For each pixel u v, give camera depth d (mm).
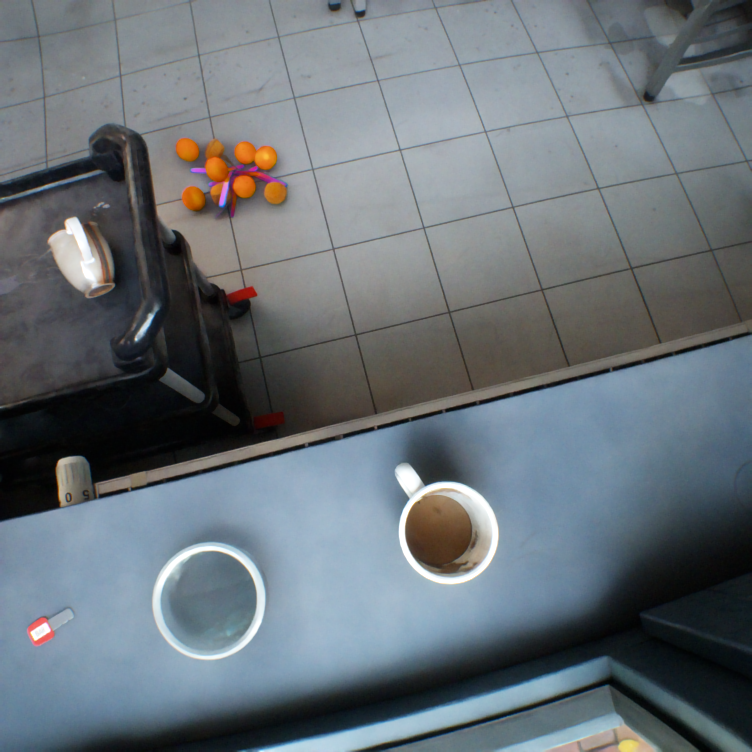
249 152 1806
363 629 522
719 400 573
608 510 547
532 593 529
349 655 517
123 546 542
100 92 1961
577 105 1924
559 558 536
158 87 1959
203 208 1833
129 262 944
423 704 469
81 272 862
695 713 323
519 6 2043
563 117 1913
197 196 1766
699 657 392
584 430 567
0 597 529
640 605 524
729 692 328
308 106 1928
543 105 1923
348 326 1729
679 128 1903
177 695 507
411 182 1850
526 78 1953
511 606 526
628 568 533
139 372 866
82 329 916
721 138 1894
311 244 1798
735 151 1881
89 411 1184
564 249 1786
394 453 562
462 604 527
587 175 1853
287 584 533
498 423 569
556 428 567
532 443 564
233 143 1894
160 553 540
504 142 1885
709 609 423
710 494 549
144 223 820
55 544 542
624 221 1810
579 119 1909
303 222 1818
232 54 1991
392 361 1700
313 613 526
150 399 1190
